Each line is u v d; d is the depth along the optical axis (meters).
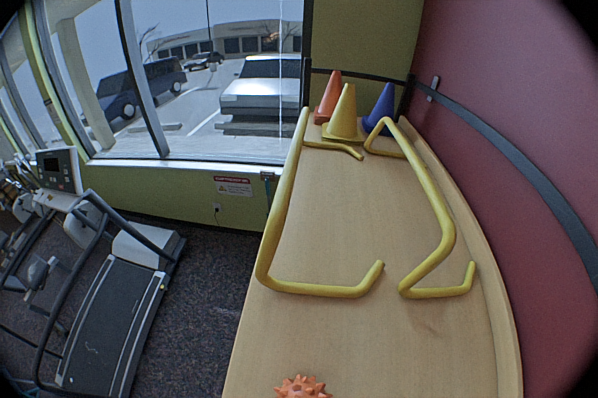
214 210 1.709
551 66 0.116
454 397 0.143
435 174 0.511
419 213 0.415
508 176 0.270
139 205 1.850
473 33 0.278
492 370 0.156
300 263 0.328
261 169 1.314
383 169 0.532
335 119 0.594
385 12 0.524
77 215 1.081
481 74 0.304
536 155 0.198
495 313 0.218
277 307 0.272
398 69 0.713
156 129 1.226
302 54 0.784
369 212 0.415
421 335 0.230
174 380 0.932
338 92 0.650
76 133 1.220
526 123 0.211
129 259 1.430
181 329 1.245
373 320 0.256
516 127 0.238
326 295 0.277
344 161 0.551
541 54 0.125
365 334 0.241
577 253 0.108
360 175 0.507
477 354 0.186
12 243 1.387
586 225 0.100
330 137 0.610
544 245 0.173
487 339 0.200
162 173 1.425
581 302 0.078
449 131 0.477
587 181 0.100
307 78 0.724
